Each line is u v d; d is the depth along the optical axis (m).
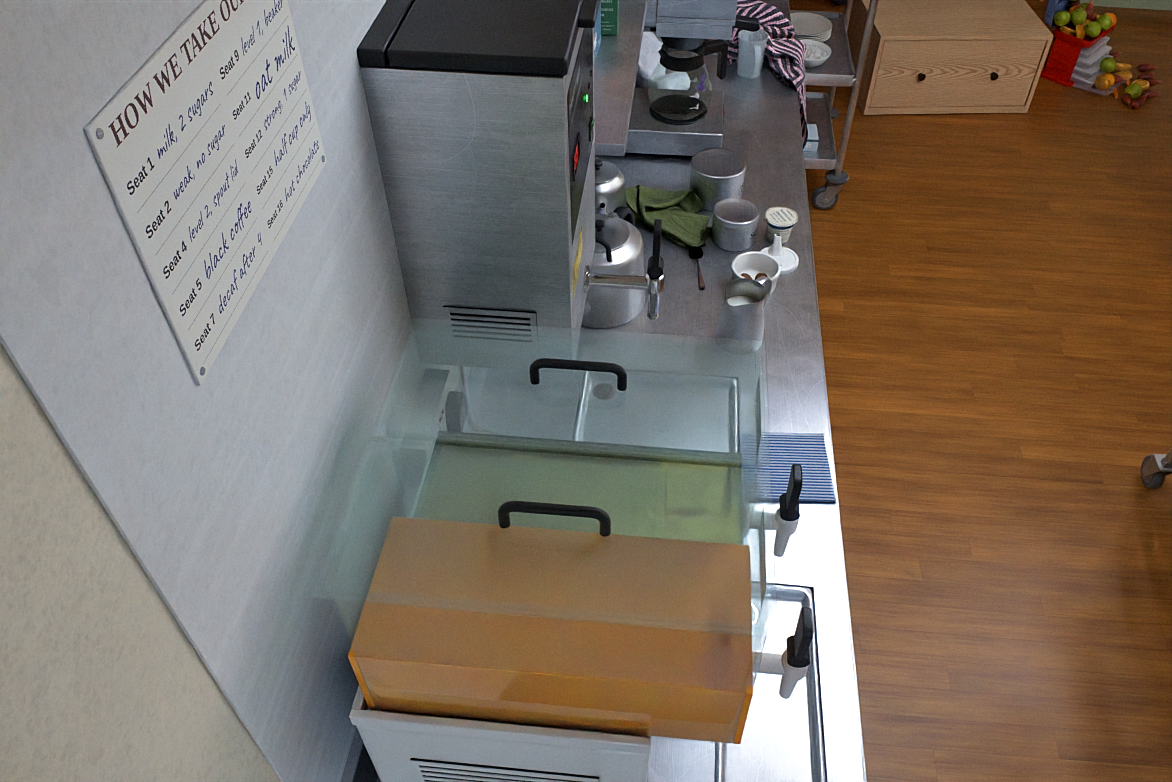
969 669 2.211
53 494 0.521
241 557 0.759
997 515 2.529
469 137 0.998
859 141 3.878
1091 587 2.368
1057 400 2.831
